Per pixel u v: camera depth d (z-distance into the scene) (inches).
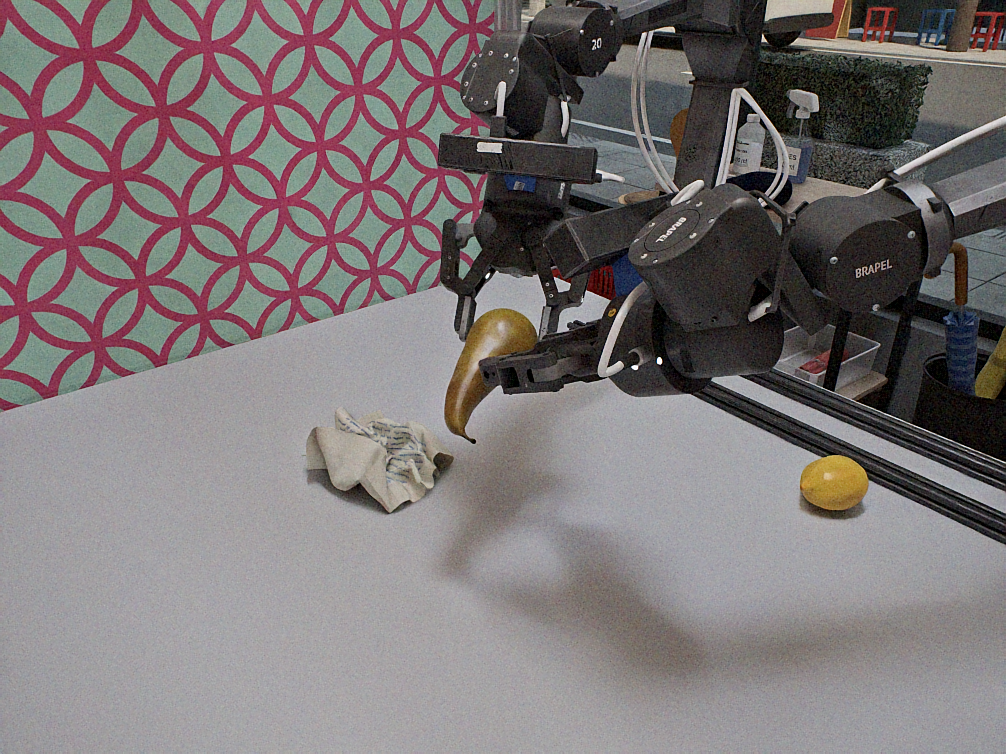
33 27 33.65
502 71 25.58
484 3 46.78
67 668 24.83
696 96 37.53
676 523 30.86
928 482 31.92
